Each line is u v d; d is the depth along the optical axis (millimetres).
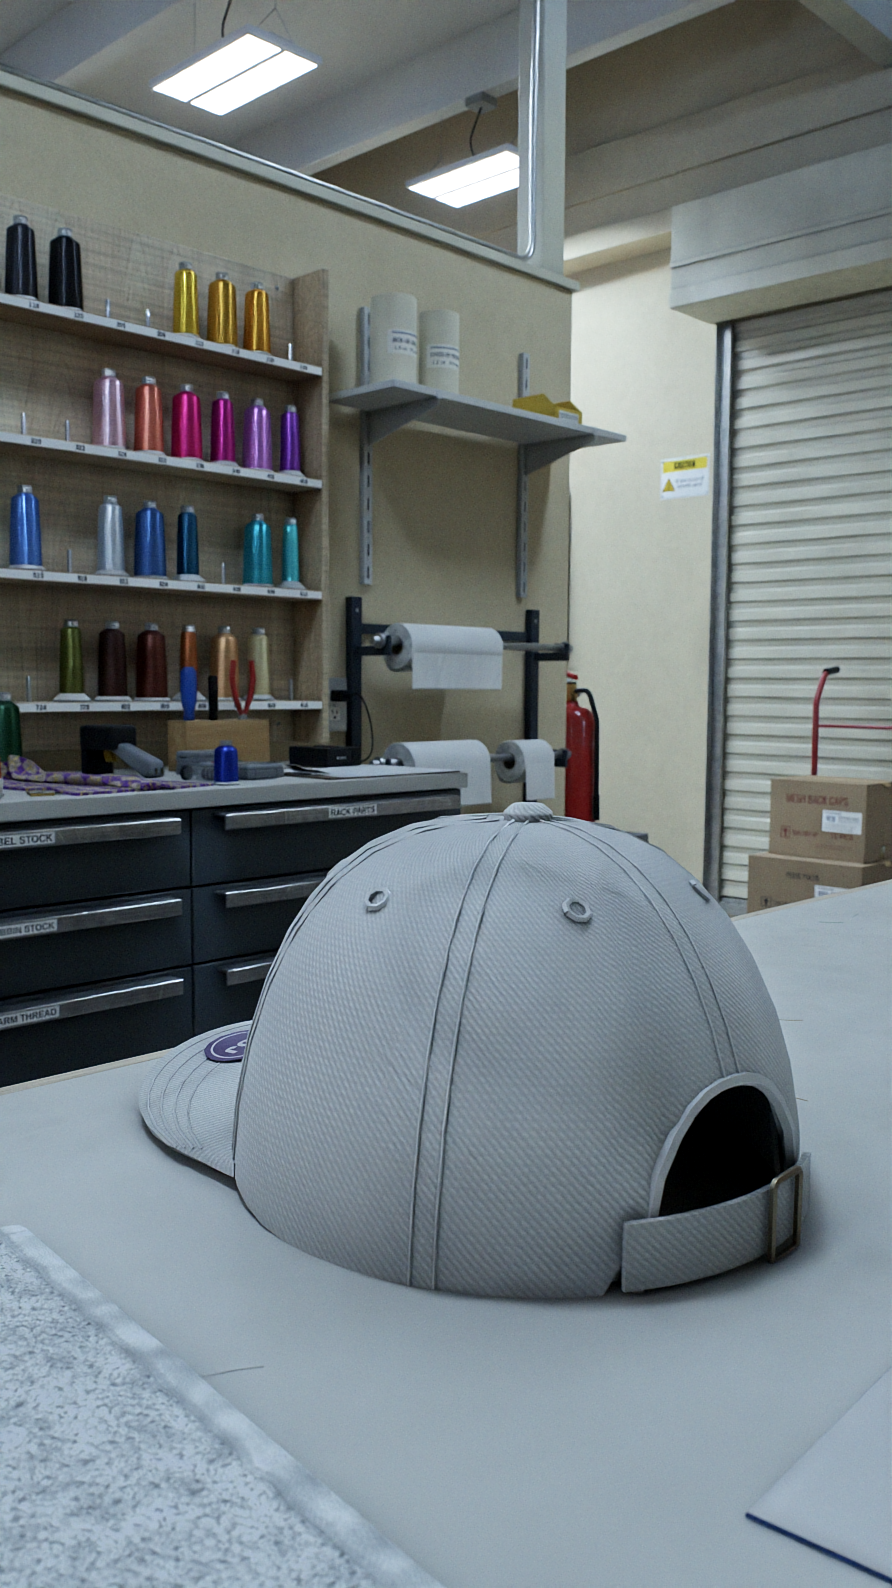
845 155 4908
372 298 2706
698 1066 358
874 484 5023
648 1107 349
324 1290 345
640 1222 340
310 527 2679
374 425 2837
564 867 380
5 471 2245
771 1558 238
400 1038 357
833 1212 398
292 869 2161
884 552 5014
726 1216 352
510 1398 293
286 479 2576
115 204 2379
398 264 2902
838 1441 273
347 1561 231
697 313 5238
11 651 2279
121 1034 1942
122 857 1921
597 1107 345
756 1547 241
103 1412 278
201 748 2377
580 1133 343
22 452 2240
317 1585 224
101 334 2311
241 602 2635
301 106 6222
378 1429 280
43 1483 252
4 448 2201
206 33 5509
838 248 4664
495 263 3130
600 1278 343
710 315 5264
